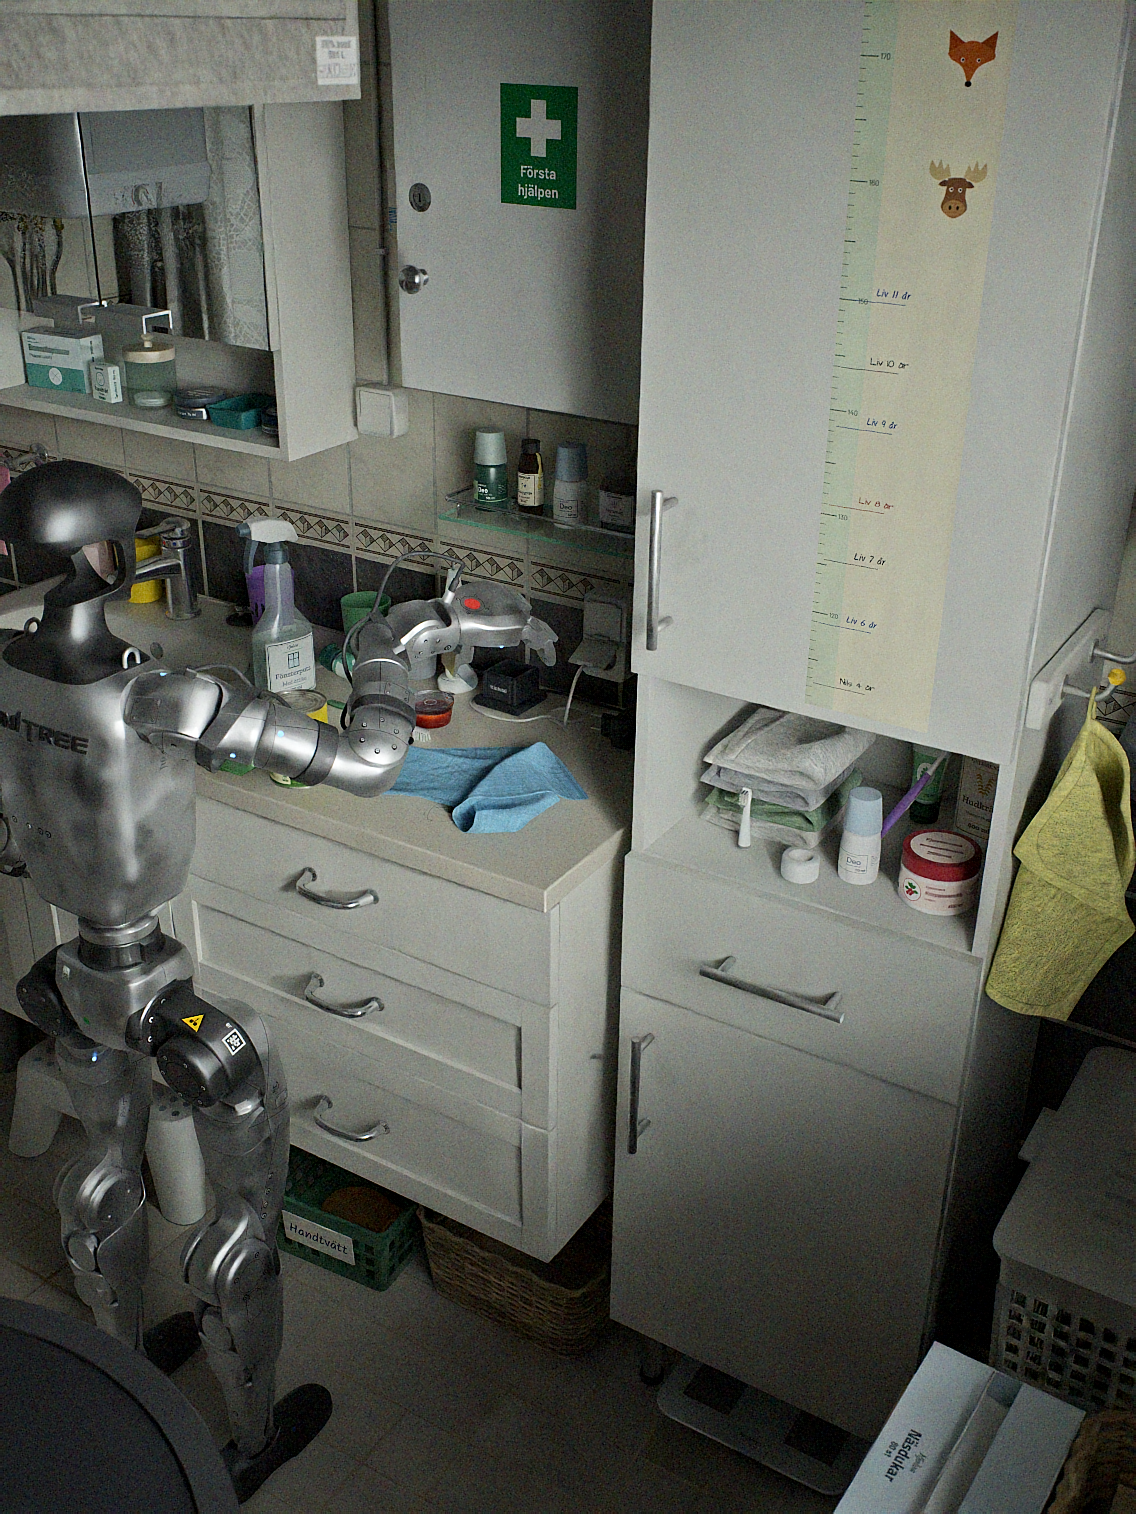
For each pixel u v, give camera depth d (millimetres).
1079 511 1472
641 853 1786
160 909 1738
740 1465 2058
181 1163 2415
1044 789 1647
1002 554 1413
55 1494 808
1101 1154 1722
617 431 1985
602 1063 1960
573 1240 2414
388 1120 2041
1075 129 1250
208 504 2420
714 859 1772
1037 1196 1665
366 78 1987
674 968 1804
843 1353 1890
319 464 2270
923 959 1619
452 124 1763
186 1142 2410
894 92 1312
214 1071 1708
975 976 1594
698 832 1829
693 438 1535
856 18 1307
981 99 1278
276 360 2041
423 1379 2177
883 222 1358
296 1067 2103
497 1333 2253
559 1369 2196
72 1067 1905
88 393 2358
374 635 1655
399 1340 2239
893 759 1932
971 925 1655
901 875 1688
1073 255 1286
